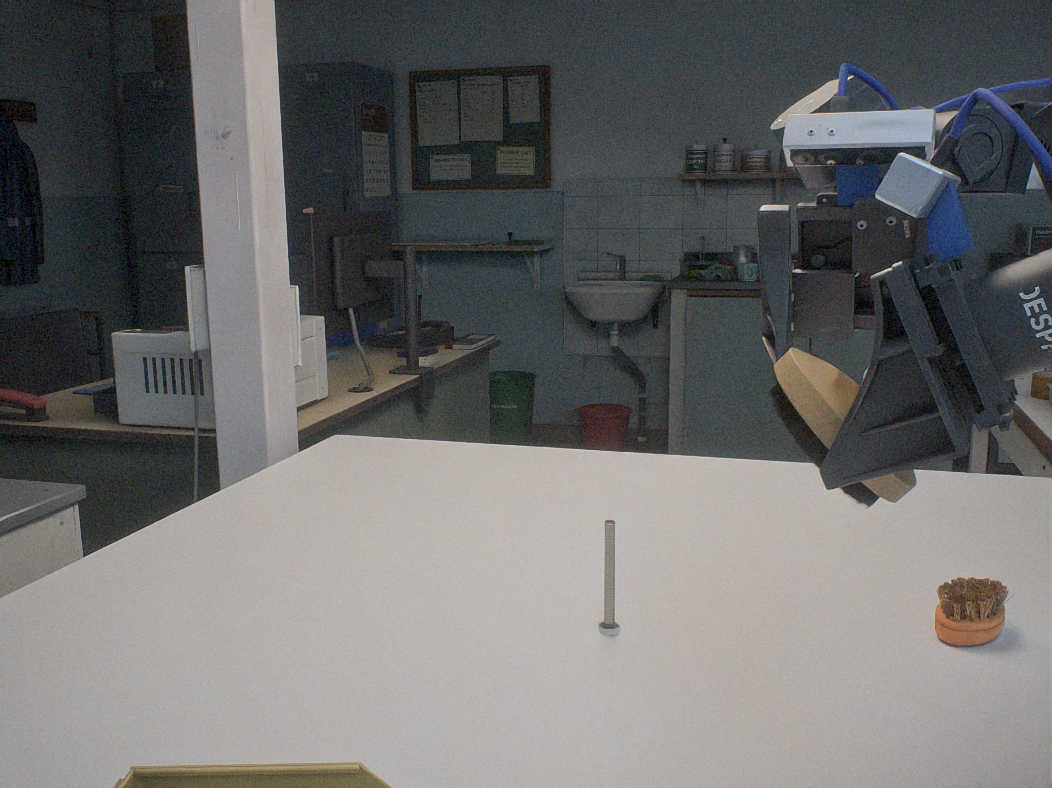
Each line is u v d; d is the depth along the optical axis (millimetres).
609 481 1427
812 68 4399
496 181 4863
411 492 1383
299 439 1933
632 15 4561
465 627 945
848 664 862
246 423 1633
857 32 4324
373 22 4892
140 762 722
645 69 4590
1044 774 696
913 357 519
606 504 1320
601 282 4710
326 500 1350
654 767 709
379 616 972
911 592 1017
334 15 4939
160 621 965
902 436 529
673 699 805
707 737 748
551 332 4943
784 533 1199
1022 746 732
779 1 4385
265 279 1595
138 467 1984
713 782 690
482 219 4930
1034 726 759
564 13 4640
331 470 1500
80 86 5081
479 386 3083
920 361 502
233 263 1585
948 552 1130
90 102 5156
